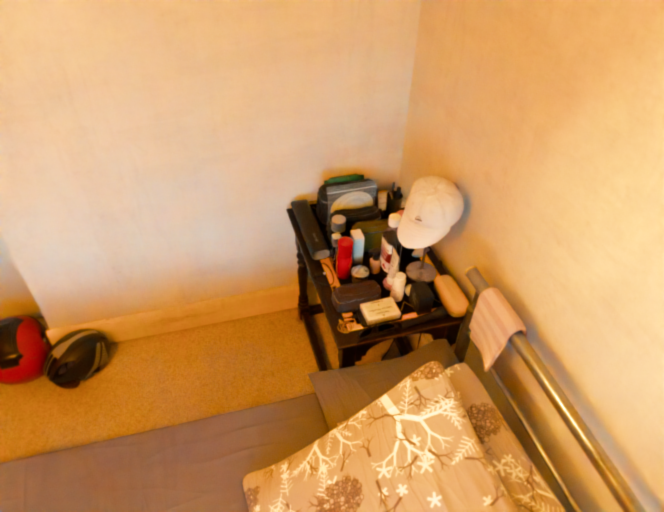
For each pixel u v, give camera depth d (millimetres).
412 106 1992
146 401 2183
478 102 1541
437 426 1213
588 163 1152
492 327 1407
